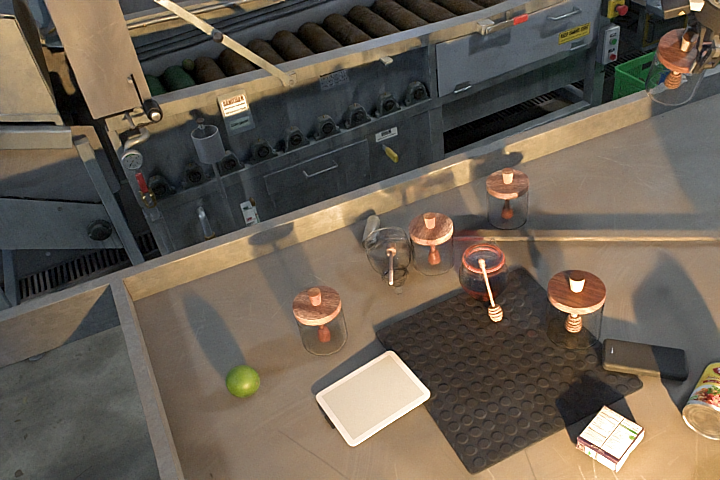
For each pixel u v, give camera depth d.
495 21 2.499
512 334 1.324
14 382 2.395
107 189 2.221
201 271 1.578
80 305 1.511
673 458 1.093
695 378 1.200
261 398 1.294
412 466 1.143
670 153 1.706
